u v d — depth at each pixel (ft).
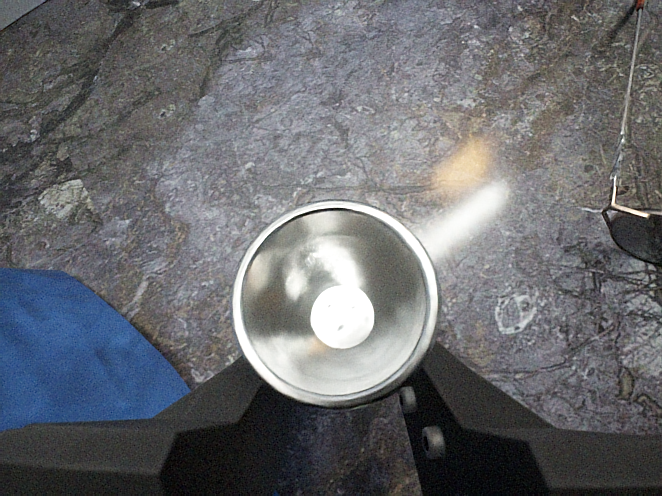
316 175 0.576
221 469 0.210
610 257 0.497
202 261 0.559
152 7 0.708
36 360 0.398
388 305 0.306
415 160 0.565
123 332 0.497
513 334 0.486
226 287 0.545
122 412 0.400
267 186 0.580
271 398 0.290
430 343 0.220
